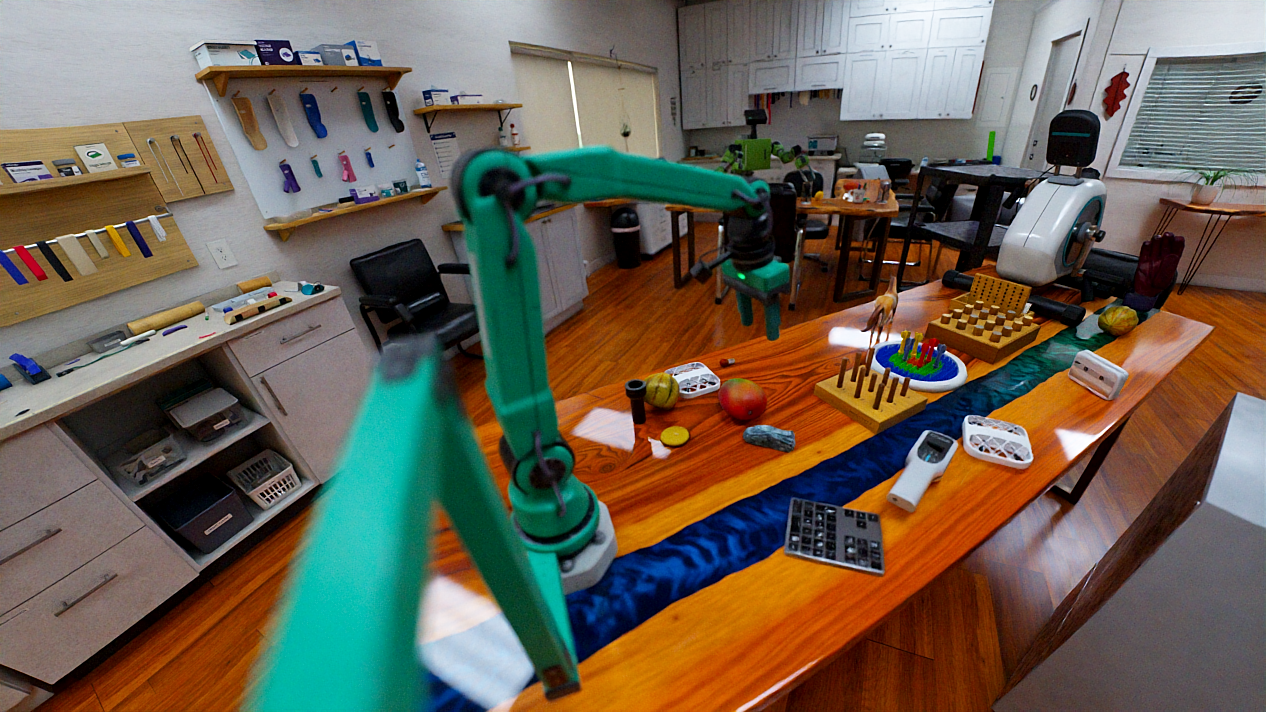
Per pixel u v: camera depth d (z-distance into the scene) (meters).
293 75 1.788
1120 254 1.614
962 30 4.093
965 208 3.377
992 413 0.882
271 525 1.694
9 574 0.964
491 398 0.498
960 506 0.683
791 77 5.040
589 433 0.944
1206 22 2.442
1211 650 0.552
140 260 1.456
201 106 1.536
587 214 4.281
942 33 4.185
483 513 0.272
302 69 1.720
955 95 4.434
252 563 1.562
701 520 0.714
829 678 1.104
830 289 3.599
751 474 0.796
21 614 0.989
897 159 4.632
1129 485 1.525
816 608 0.564
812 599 0.575
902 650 1.142
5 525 0.950
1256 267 2.948
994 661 1.078
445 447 0.238
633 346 2.948
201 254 1.652
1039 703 0.847
